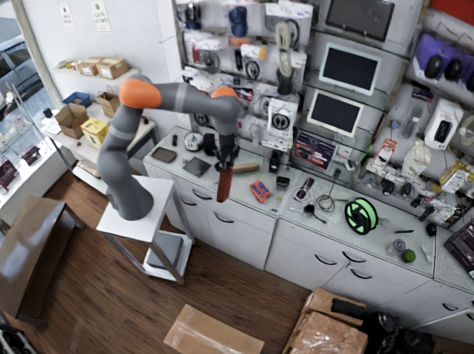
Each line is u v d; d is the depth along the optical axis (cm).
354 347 135.1
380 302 155.8
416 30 70.4
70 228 218.3
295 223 134.3
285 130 123.6
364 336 139.3
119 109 101.4
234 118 105.7
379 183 137.1
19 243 174.1
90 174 258.2
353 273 138.8
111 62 156.0
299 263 167.1
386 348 134.7
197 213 184.0
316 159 129.9
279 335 176.1
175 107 99.0
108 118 211.6
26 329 159.7
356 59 89.6
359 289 155.1
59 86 252.2
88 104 226.1
